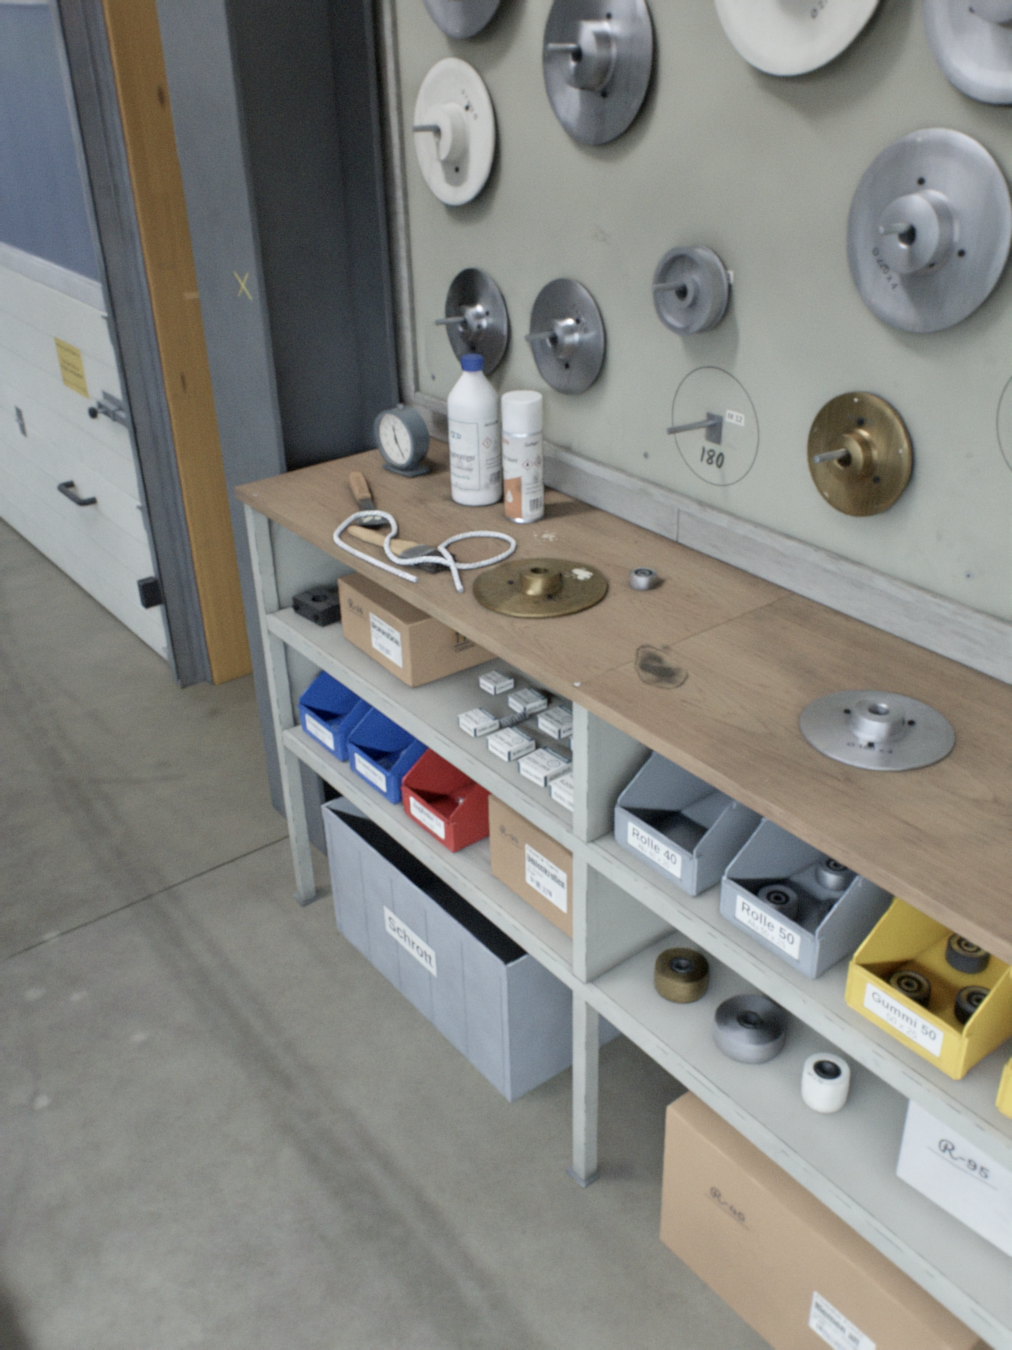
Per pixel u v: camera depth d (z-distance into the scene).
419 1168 2.134
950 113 1.388
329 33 2.284
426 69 2.095
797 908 1.615
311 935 2.654
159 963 2.592
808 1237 1.680
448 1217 2.049
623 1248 1.991
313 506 2.197
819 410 1.667
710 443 1.848
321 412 2.575
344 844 2.480
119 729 3.397
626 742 1.719
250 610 2.770
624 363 1.940
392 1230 2.031
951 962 1.511
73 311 3.373
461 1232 2.024
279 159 2.317
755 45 1.520
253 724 3.401
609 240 1.879
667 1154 1.897
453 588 1.895
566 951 1.944
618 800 1.712
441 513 2.154
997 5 1.261
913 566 1.627
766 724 1.537
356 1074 2.318
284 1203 2.080
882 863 1.298
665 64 1.686
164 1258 1.997
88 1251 2.012
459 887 2.110
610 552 1.994
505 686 2.121
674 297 1.755
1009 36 1.291
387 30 2.125
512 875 2.055
